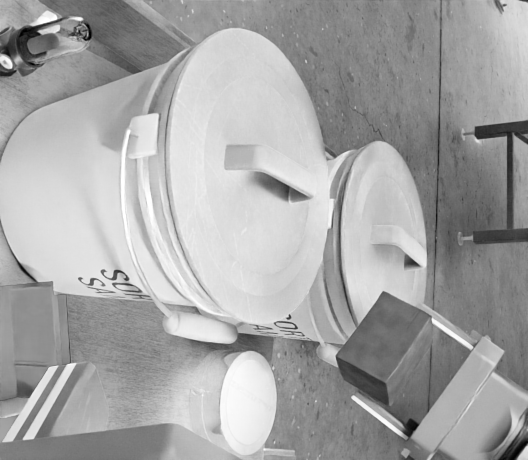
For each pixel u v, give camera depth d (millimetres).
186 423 936
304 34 3123
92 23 795
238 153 616
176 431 164
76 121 657
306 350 2987
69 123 663
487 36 5779
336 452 3166
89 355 800
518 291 6135
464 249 4876
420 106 4303
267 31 2864
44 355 690
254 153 613
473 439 613
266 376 1010
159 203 580
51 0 754
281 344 2825
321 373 3085
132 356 858
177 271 607
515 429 601
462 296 4786
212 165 605
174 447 159
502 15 6294
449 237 4617
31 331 697
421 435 622
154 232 586
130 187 596
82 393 214
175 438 162
